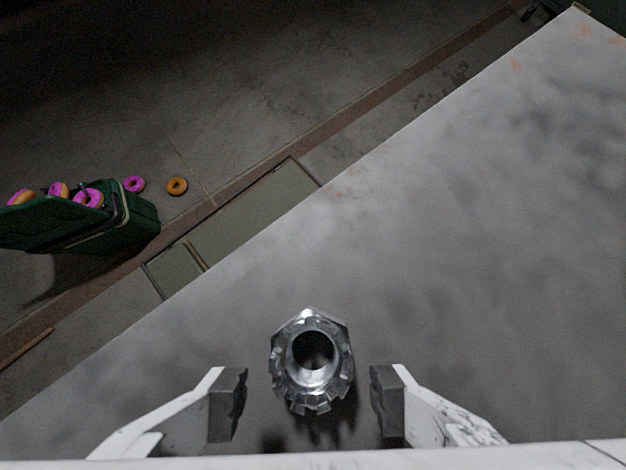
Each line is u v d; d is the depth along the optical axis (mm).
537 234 157
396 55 1354
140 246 987
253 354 132
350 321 138
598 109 191
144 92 1239
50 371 842
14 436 118
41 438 118
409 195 164
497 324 139
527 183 168
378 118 1214
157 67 1294
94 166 1099
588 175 171
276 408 124
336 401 126
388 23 1437
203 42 1359
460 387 129
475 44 1395
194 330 135
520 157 175
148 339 133
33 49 1322
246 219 929
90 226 752
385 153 174
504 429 123
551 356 134
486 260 151
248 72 1294
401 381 77
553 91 196
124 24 1395
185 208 1043
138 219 873
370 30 1415
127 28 1385
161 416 58
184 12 1435
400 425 73
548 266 150
